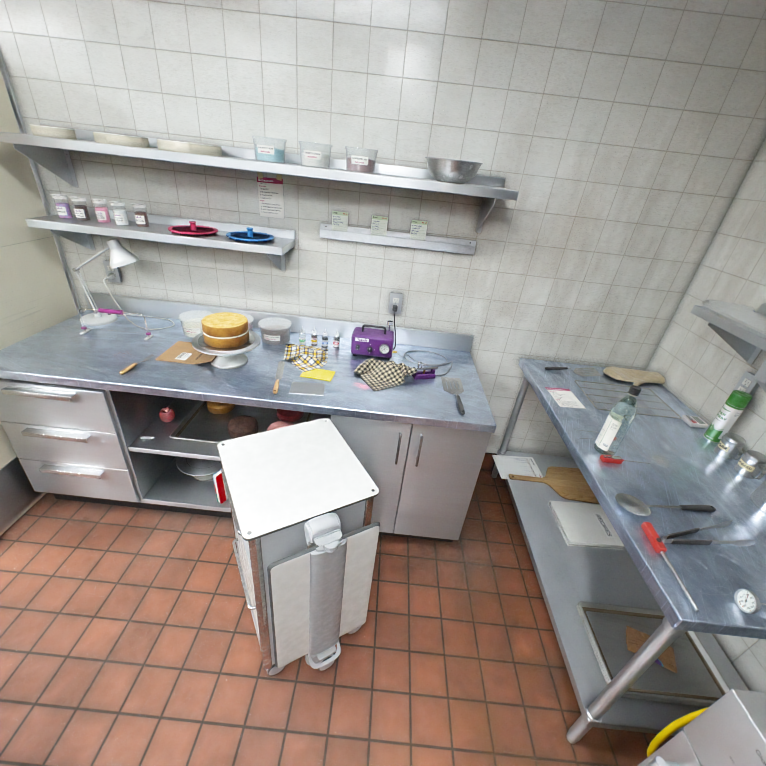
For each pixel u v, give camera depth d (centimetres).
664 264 194.0
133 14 156.1
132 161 183.1
